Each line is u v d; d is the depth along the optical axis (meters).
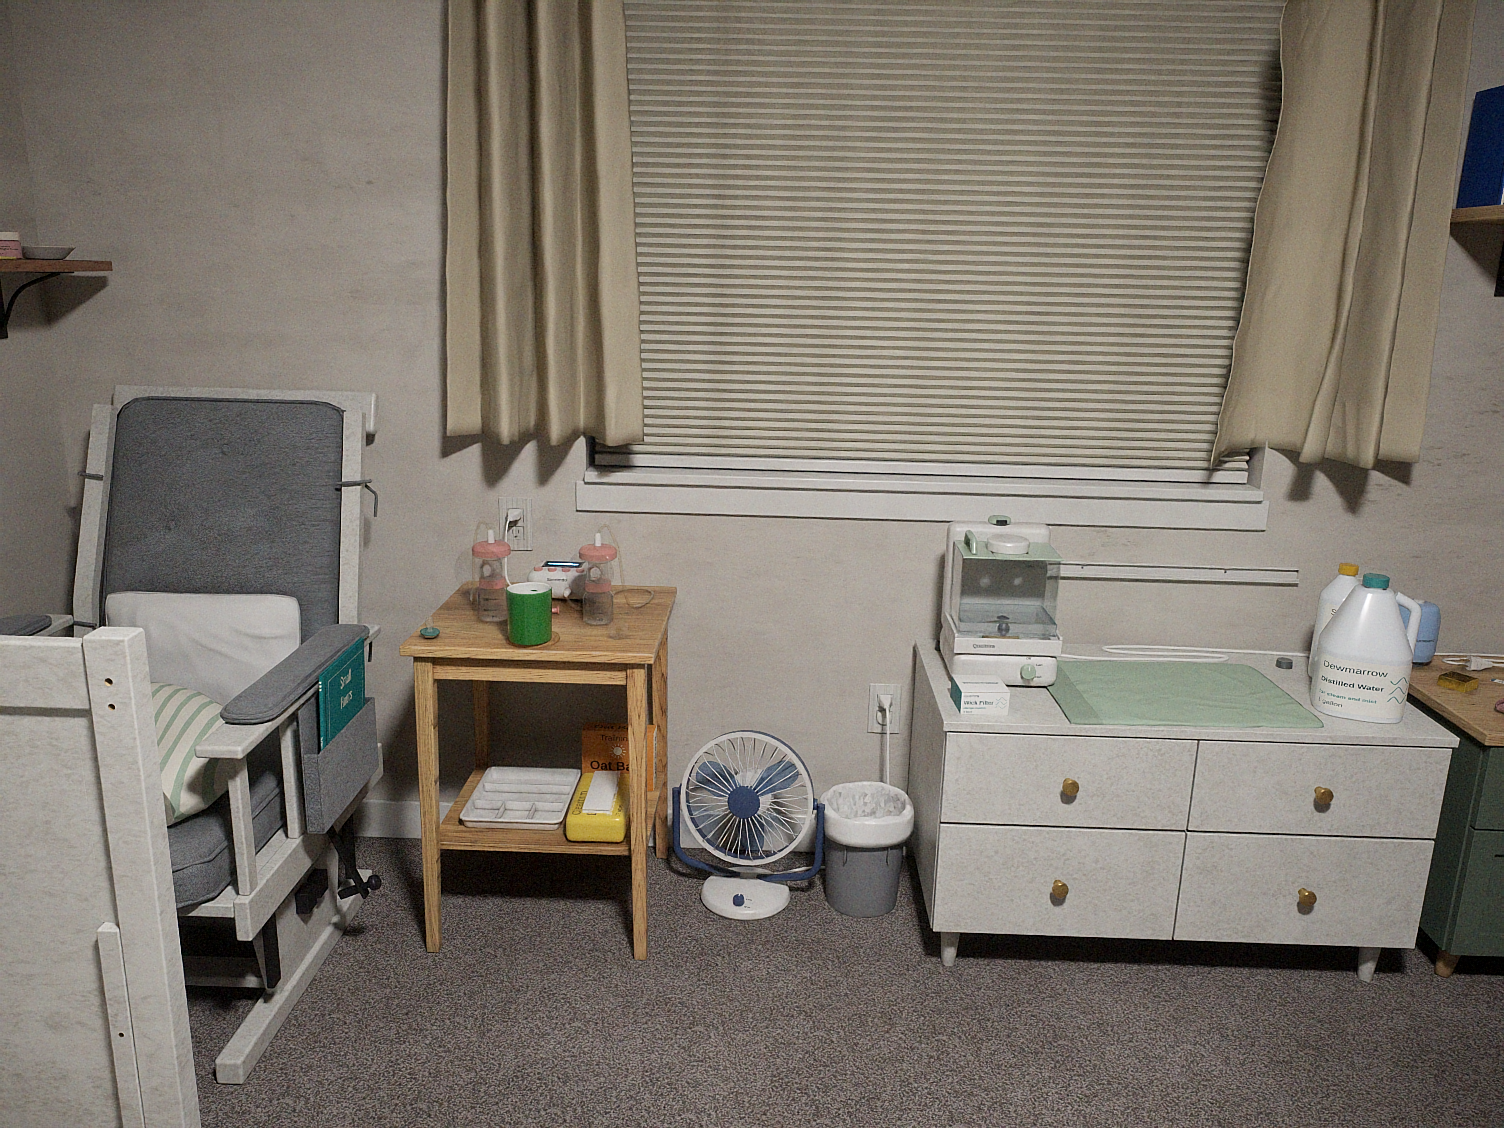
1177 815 2.035
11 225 2.225
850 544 2.423
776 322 2.355
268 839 1.916
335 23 2.192
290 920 2.008
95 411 2.269
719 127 2.273
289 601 2.189
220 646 2.151
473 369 2.300
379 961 2.152
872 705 2.507
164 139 2.253
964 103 2.253
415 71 2.210
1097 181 2.273
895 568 2.433
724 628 2.476
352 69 2.212
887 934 2.281
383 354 2.347
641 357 2.377
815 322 2.357
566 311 2.215
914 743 2.445
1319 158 2.168
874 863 2.299
